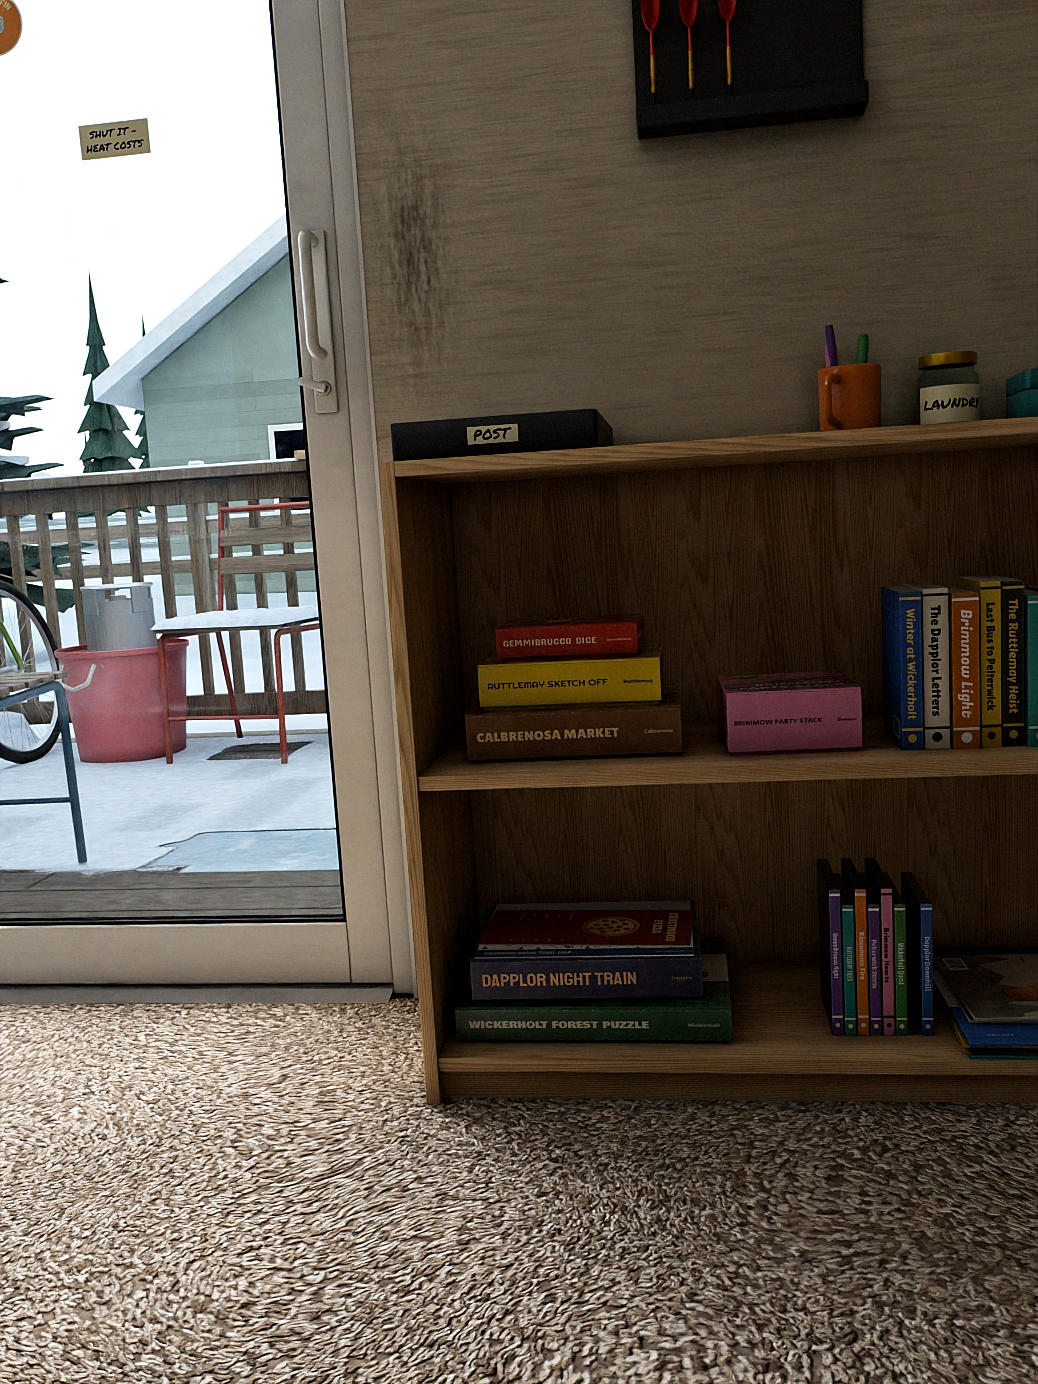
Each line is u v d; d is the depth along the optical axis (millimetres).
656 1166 1328
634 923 1621
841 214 1609
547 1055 1487
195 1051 1705
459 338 1703
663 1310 1086
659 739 1479
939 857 1703
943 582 1650
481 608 1747
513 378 1700
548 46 1632
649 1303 1097
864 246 1610
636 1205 1255
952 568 1646
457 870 1668
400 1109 1496
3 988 1976
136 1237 1252
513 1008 1519
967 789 1685
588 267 1665
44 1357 1073
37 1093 1602
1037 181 1570
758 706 1445
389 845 1839
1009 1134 1351
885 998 1478
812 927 1743
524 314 1686
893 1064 1418
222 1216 1281
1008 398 1554
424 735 1499
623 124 1632
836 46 1574
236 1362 1051
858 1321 1056
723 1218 1222
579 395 1691
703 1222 1218
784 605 1685
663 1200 1261
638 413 1683
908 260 1605
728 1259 1155
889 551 1655
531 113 1647
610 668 1487
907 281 1609
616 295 1665
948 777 1686
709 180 1626
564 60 1631
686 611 1705
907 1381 980
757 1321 1063
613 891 1778
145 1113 1526
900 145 1587
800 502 1663
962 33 1558
